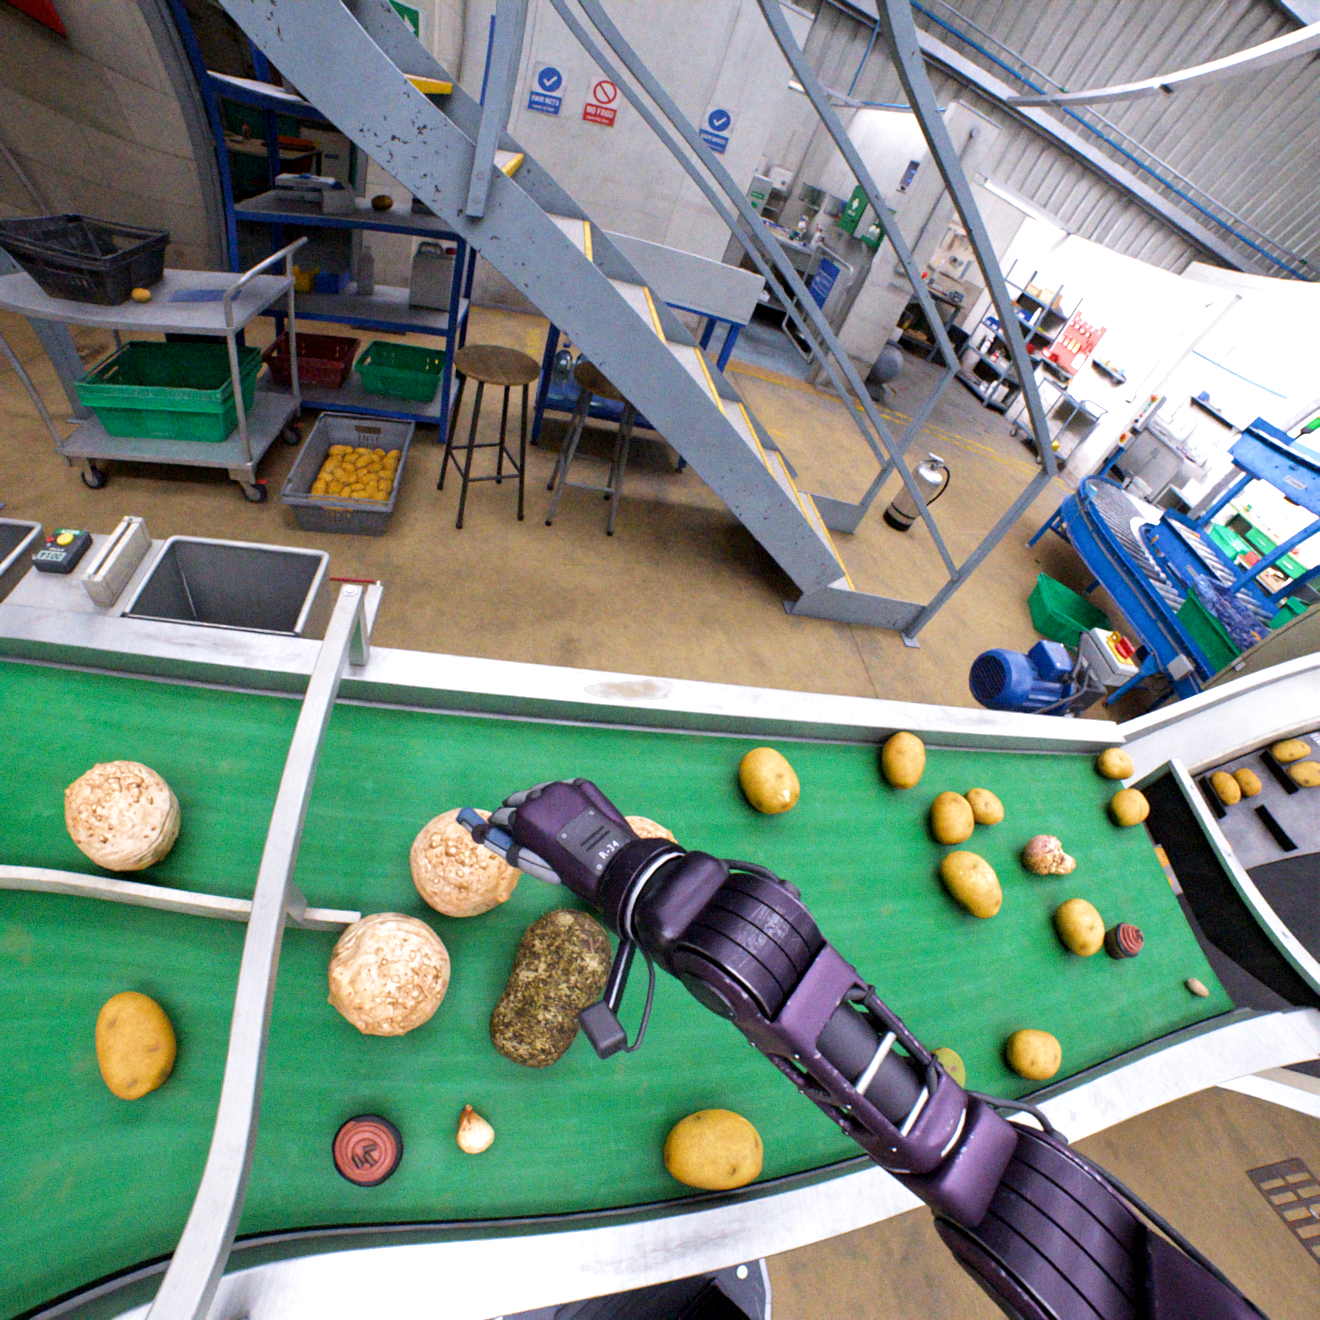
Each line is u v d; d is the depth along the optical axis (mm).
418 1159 429
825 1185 459
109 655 603
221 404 1683
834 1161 515
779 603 2479
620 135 2961
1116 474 7098
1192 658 2331
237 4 813
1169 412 6637
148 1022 387
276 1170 385
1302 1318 1191
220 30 4056
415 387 2417
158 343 1754
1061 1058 648
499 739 752
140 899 460
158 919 482
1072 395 5070
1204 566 2849
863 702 927
